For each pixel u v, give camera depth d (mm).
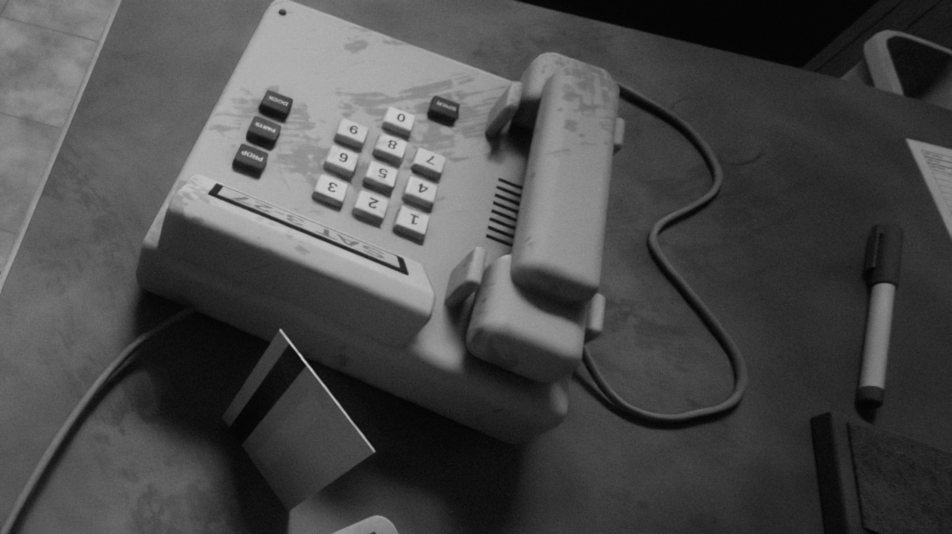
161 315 327
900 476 314
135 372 313
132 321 324
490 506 301
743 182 409
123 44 410
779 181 413
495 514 299
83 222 347
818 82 459
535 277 263
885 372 345
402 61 364
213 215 273
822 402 343
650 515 306
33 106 1395
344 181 321
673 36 701
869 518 303
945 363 362
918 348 365
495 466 310
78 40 1497
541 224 272
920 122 451
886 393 350
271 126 327
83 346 316
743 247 386
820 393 346
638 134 420
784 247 389
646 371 341
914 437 339
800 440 332
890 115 451
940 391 354
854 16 654
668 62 454
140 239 346
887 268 375
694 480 317
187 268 295
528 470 310
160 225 300
